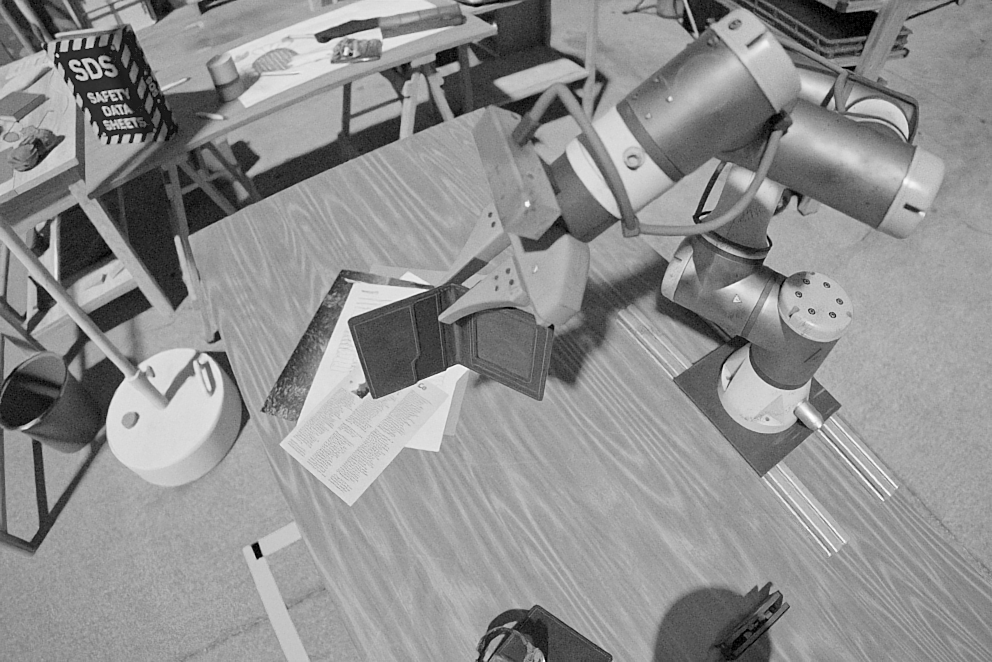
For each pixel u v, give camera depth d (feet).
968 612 1.827
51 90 5.312
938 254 5.962
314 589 4.330
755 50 0.843
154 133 4.140
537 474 2.387
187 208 7.352
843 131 1.020
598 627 1.995
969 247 6.002
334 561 2.217
